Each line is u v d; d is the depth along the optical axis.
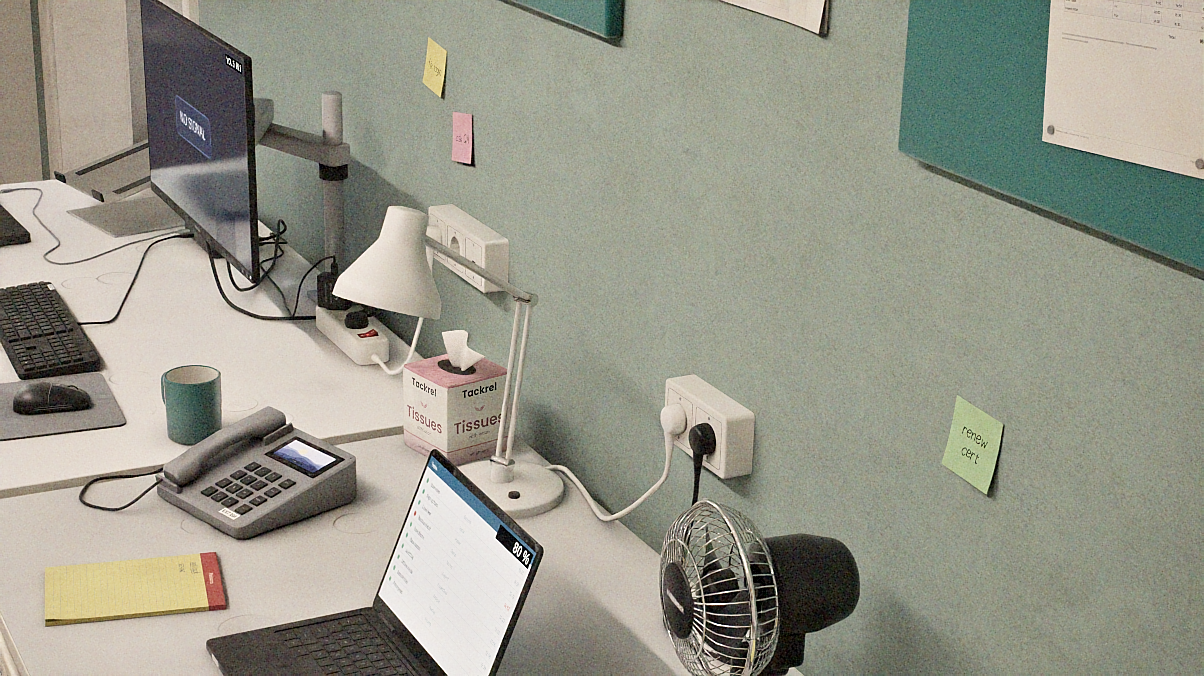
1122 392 1.751
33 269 3.574
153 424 2.886
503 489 2.648
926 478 2.041
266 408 2.716
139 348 3.193
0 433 2.827
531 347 2.908
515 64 2.826
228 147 3.081
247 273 3.075
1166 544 1.726
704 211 2.387
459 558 2.191
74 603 2.332
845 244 2.120
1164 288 1.686
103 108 5.805
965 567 2.000
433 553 2.242
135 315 3.348
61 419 2.884
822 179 2.143
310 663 2.201
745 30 2.246
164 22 3.327
